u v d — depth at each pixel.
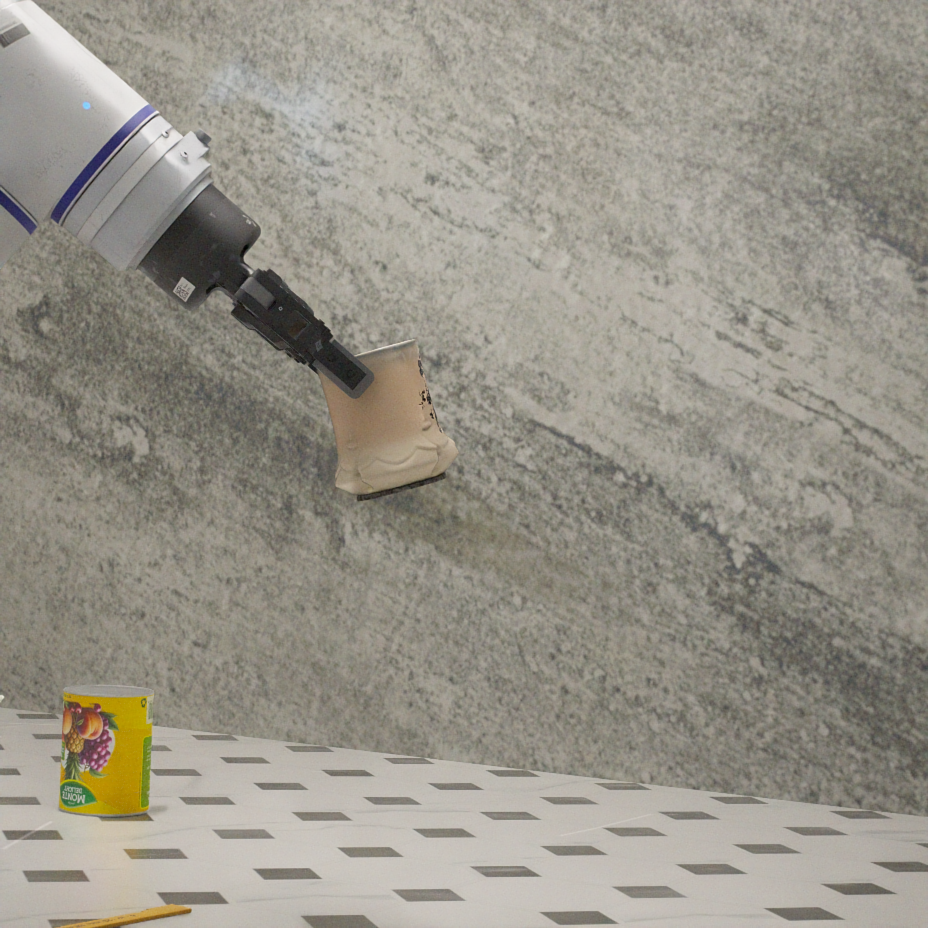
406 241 2.373
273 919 1.525
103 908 1.536
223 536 2.476
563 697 2.279
